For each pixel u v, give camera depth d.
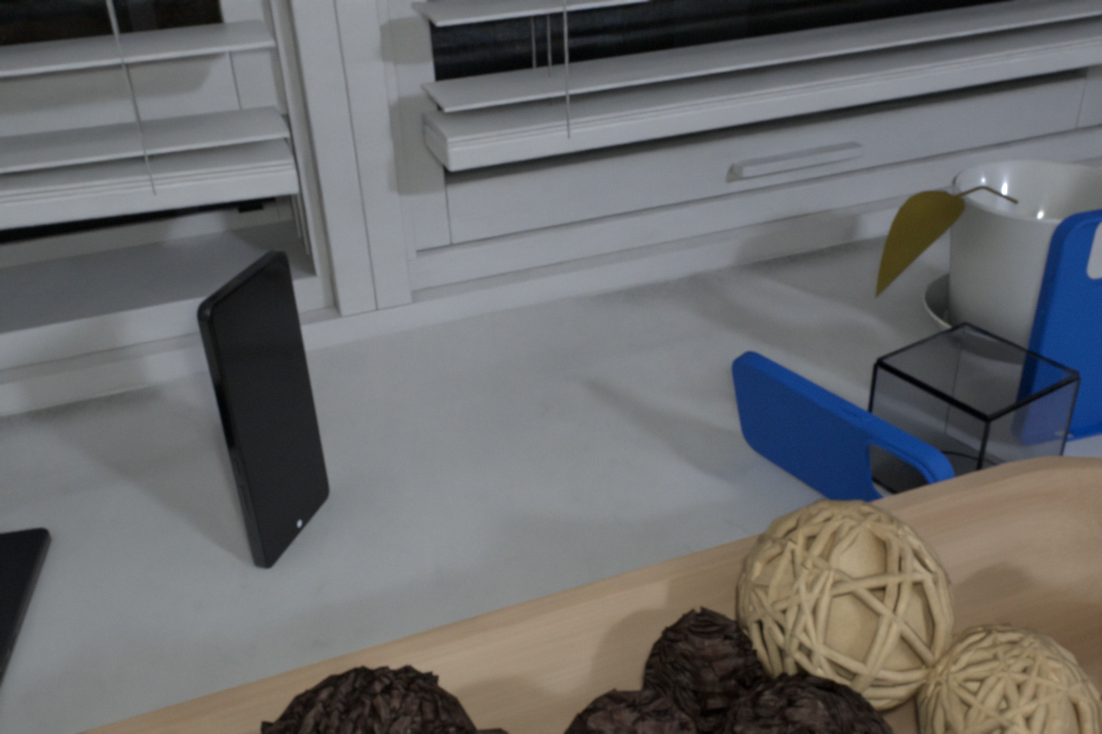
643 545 0.588
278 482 0.579
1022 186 0.779
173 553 0.599
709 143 0.882
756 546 0.456
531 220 0.855
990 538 0.520
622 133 0.740
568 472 0.651
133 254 0.852
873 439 0.547
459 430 0.697
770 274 0.884
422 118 0.785
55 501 0.647
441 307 0.828
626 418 0.701
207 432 0.707
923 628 0.421
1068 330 0.625
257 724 0.417
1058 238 0.584
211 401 0.742
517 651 0.449
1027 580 0.525
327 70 0.715
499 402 0.725
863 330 0.793
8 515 0.637
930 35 0.797
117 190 0.639
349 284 0.792
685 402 0.716
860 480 0.577
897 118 0.938
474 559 0.584
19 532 0.608
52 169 0.645
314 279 0.802
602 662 0.461
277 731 0.347
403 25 0.749
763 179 0.917
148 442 0.700
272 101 0.741
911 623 0.417
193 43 0.628
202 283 0.799
